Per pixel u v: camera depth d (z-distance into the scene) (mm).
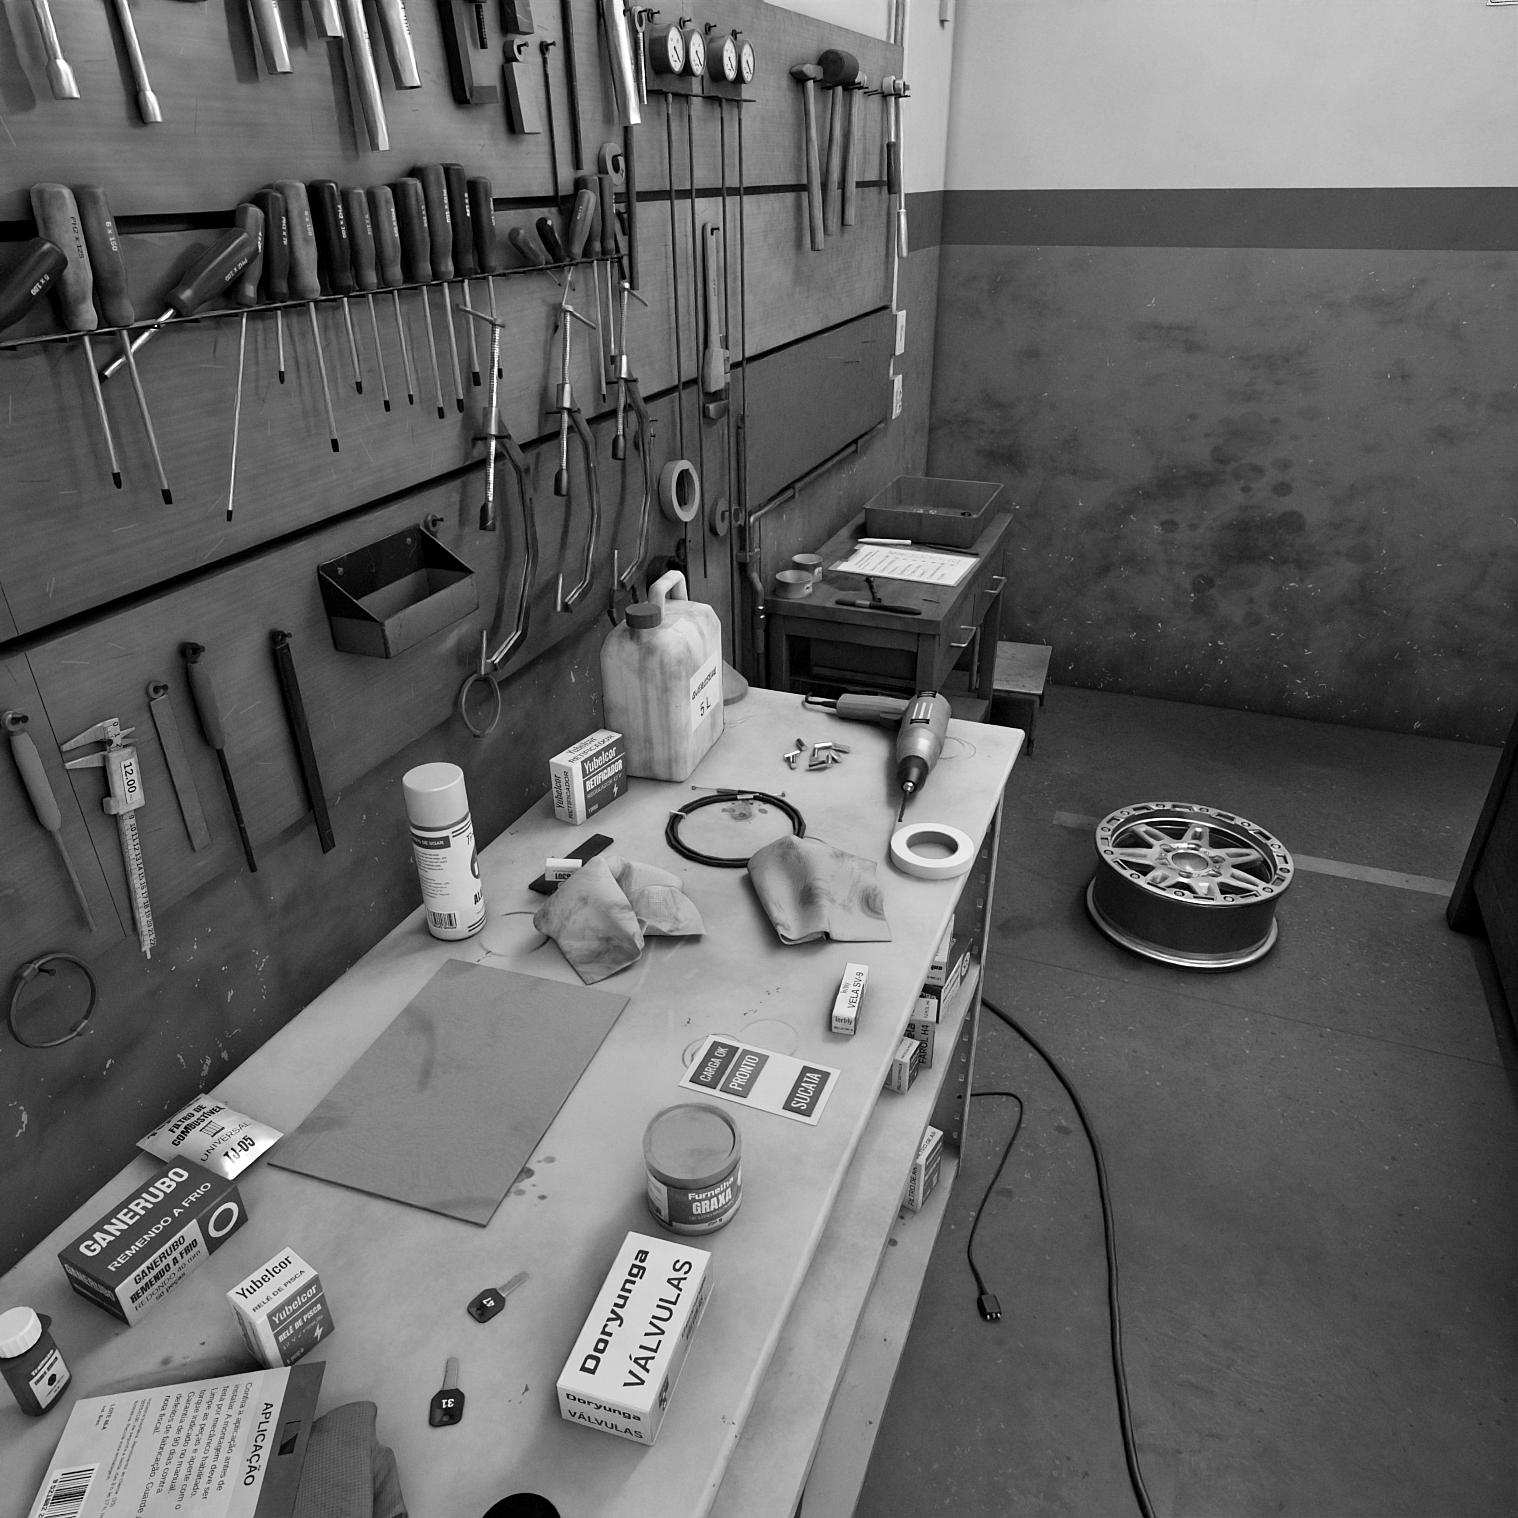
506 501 1491
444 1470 743
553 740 1826
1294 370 3394
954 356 3752
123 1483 714
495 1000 1158
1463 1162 2146
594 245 1543
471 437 1397
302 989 1360
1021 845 3164
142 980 1133
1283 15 3025
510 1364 809
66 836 963
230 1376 774
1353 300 3257
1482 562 3435
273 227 1027
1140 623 3921
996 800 1527
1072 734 3777
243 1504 698
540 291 1482
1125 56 3200
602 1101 1036
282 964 1320
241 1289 793
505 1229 912
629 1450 753
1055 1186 2107
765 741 1684
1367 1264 1950
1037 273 3541
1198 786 3452
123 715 995
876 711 1704
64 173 863
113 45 882
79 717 955
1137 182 3328
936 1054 1694
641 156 1665
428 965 1217
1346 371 3344
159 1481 714
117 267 883
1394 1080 2339
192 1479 713
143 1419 751
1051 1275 1938
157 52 918
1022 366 3684
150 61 914
